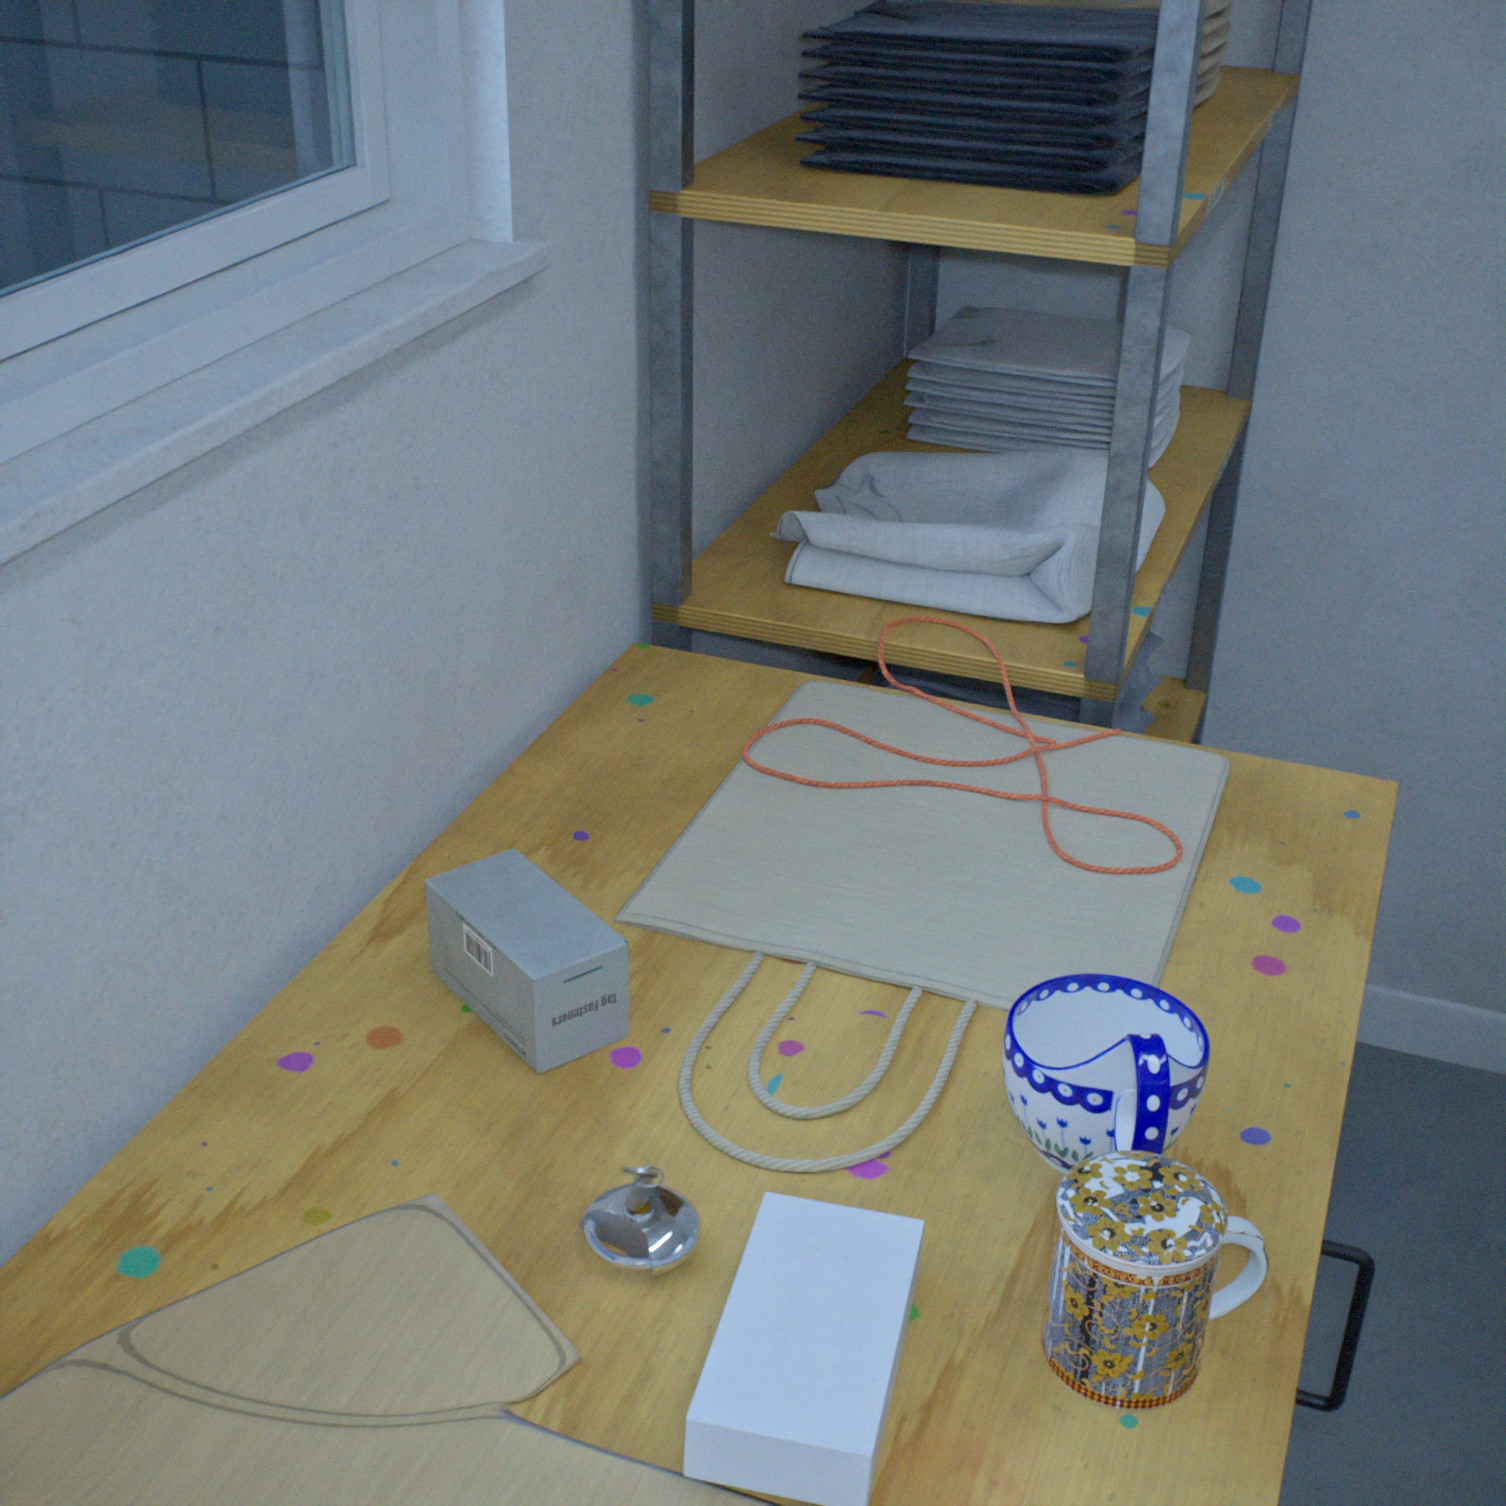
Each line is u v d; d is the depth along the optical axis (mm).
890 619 1788
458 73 1402
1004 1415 990
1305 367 2376
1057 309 2452
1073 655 1728
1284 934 1381
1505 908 2603
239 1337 1021
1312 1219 1122
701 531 1955
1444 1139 2575
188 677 1166
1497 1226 2430
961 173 1652
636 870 1438
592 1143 1168
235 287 1230
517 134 1430
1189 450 2205
